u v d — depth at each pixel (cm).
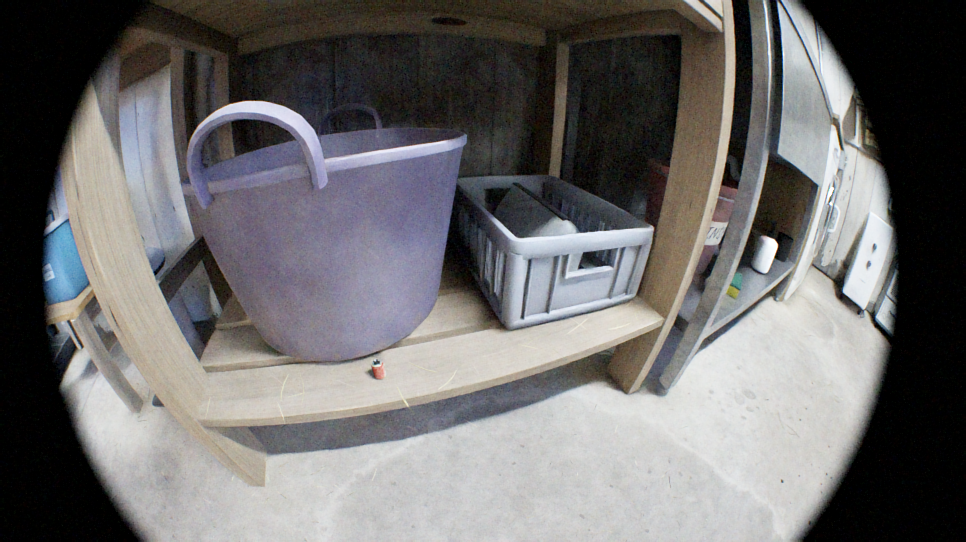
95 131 8.9
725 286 40.2
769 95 22.9
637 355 54.1
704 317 44.4
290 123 17.2
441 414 55.0
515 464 45.6
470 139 74.3
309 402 31.5
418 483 41.9
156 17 11.2
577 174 90.1
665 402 54.3
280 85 51.4
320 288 29.0
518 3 40.8
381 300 34.2
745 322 75.6
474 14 49.0
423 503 38.7
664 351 68.3
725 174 106.7
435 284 44.1
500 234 40.1
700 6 19.0
